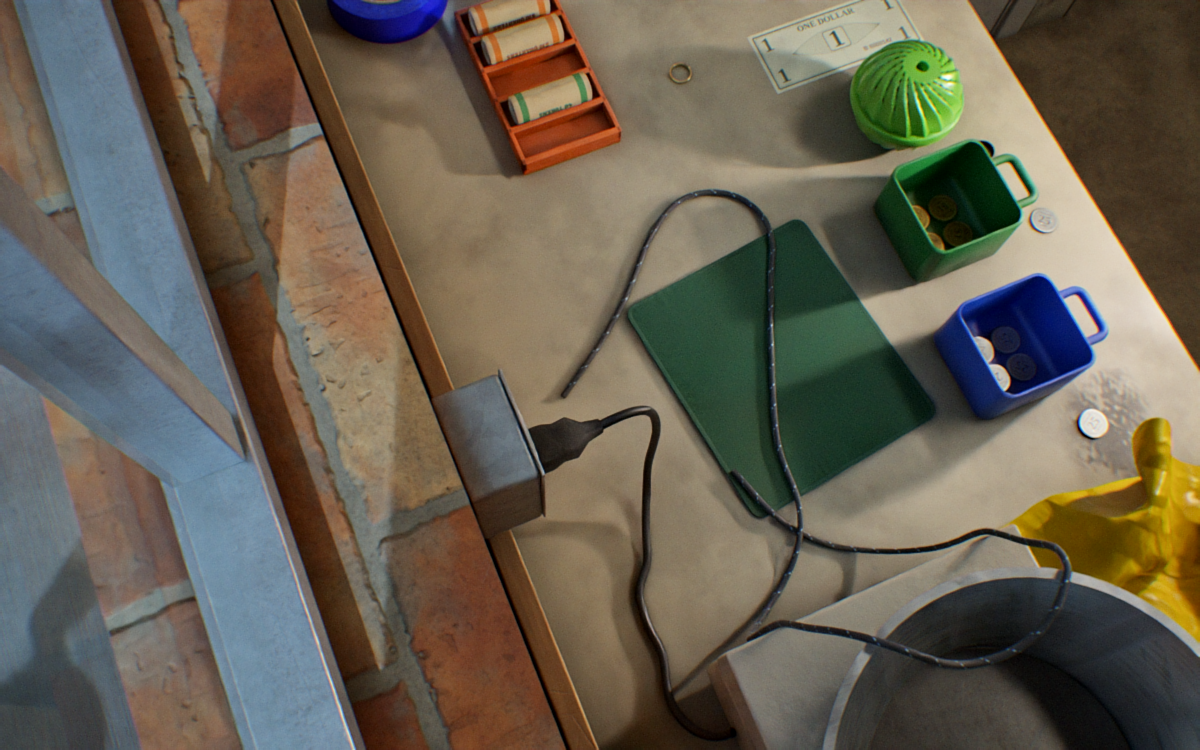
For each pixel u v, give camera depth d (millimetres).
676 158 969
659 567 848
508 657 577
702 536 858
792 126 986
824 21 1024
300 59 878
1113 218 2005
